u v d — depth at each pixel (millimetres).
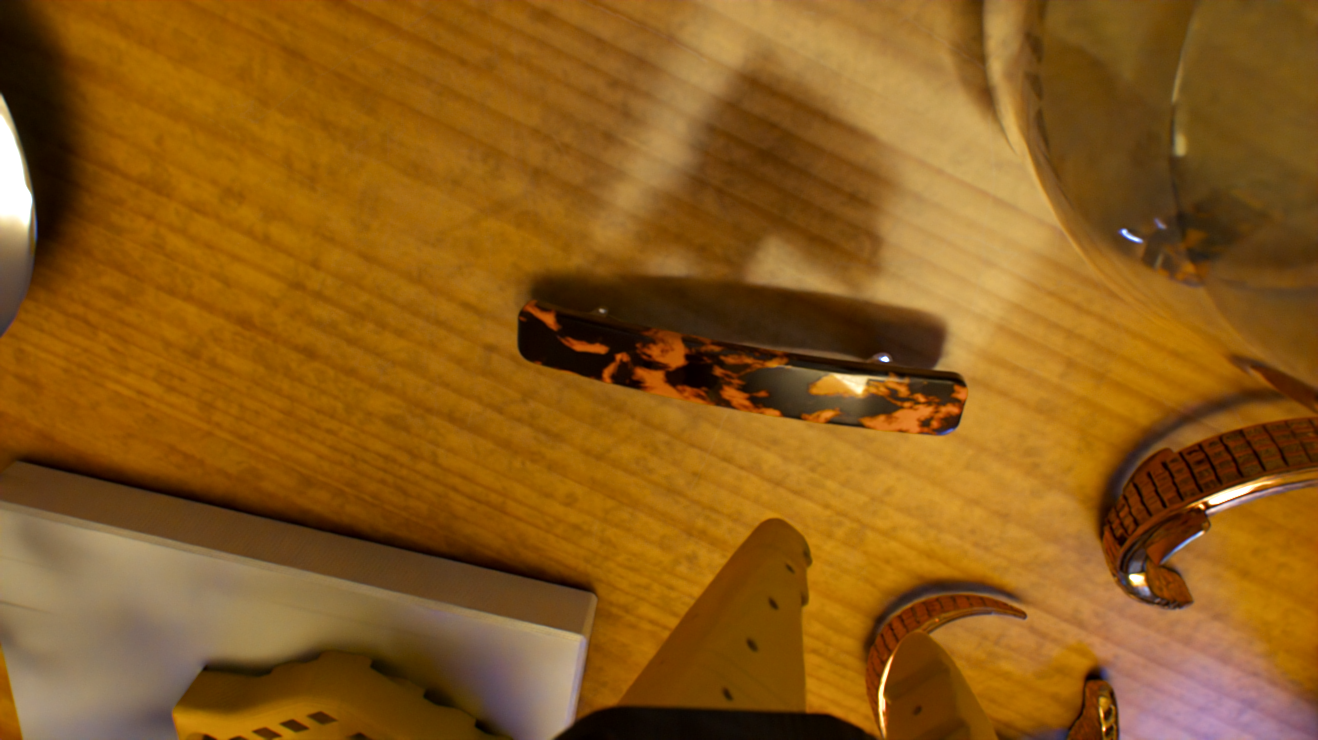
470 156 192
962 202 184
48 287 220
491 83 185
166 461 240
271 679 238
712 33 175
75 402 235
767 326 201
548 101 185
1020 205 183
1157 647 228
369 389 222
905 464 213
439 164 194
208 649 244
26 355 230
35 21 190
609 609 244
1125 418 201
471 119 188
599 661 253
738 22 174
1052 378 199
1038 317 193
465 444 226
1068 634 229
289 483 238
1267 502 206
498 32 180
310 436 230
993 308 193
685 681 90
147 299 218
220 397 228
